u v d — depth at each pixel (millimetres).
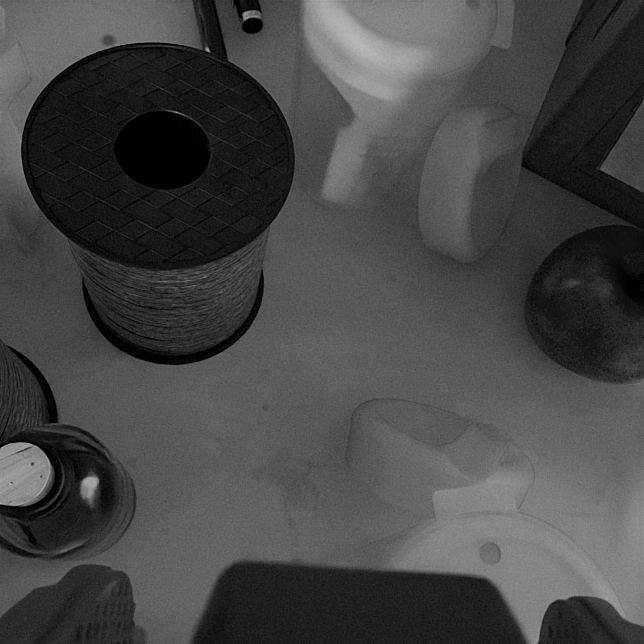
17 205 240
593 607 125
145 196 188
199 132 204
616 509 290
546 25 391
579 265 268
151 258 182
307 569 69
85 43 322
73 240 179
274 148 203
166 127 208
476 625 59
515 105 363
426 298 309
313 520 263
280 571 68
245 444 268
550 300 274
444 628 58
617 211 344
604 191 336
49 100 193
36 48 315
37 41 317
